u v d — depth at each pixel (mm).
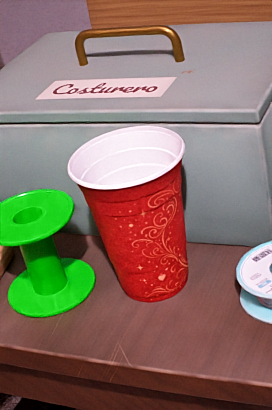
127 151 545
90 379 552
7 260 620
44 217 543
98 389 555
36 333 542
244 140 526
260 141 522
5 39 1040
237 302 526
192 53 622
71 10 973
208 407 518
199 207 575
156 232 507
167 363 489
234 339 495
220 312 521
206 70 585
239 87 545
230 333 501
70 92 601
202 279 557
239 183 548
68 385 568
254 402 467
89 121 570
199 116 529
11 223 544
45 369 533
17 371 584
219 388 472
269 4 772
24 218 562
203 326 513
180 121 538
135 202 488
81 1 960
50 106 586
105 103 569
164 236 512
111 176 548
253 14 785
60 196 563
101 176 544
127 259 521
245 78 557
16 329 550
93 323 539
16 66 685
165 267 527
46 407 1340
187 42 647
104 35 623
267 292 492
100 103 570
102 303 557
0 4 1010
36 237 520
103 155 542
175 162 486
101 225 515
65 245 632
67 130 583
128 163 549
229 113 519
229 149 535
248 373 466
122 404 555
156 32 602
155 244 512
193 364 483
